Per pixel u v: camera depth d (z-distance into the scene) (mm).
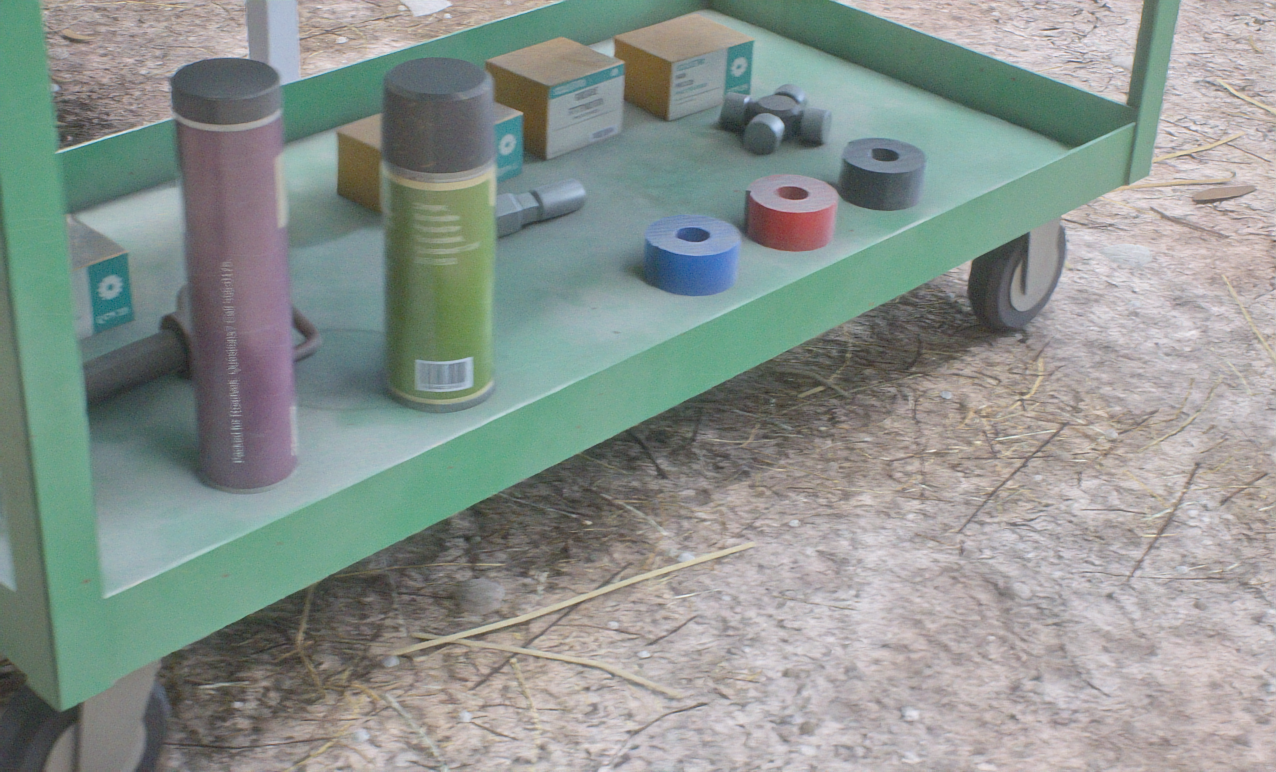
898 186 1504
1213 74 2134
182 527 1129
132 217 1447
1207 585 1356
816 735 1208
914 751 1200
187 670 1233
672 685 1242
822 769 1183
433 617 1288
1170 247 1783
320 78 1565
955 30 2209
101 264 1287
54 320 908
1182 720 1235
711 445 1475
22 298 892
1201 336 1648
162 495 1154
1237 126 2019
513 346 1316
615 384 1219
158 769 1157
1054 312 1671
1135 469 1474
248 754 1171
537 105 1545
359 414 1237
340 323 1331
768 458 1464
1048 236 1600
